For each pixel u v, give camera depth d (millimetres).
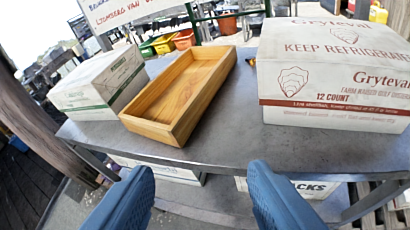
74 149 495
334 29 212
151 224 980
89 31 5493
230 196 543
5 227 1051
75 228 1022
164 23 3200
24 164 1893
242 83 374
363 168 172
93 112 401
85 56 4008
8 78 614
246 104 322
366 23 215
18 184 1578
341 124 216
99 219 54
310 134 237
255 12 615
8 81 615
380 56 139
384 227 494
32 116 777
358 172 172
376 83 145
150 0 424
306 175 204
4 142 2809
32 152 2069
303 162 210
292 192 69
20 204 1297
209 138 285
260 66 196
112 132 369
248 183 113
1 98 582
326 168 193
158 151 292
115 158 608
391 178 165
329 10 3175
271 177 83
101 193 1238
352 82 160
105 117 404
